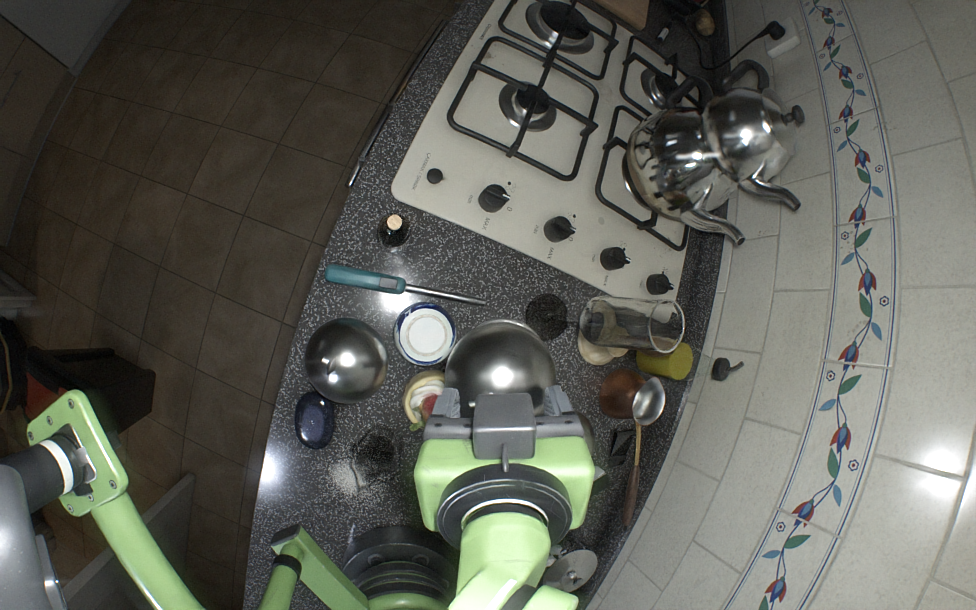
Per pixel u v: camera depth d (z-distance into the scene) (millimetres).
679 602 337
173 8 963
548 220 485
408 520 454
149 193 1031
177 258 1086
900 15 171
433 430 197
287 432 413
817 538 217
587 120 465
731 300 493
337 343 341
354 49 1249
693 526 392
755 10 494
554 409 226
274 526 402
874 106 245
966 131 123
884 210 239
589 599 484
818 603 175
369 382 356
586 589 497
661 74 513
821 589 181
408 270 453
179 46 1006
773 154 285
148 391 1003
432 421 206
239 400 1165
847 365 264
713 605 288
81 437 91
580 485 158
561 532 153
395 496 449
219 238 1138
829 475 239
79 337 928
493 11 471
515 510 143
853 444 225
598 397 526
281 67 1167
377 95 1286
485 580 101
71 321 912
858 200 279
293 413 415
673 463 490
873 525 165
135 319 1028
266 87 1156
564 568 440
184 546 1014
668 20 591
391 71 1296
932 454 136
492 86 471
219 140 1115
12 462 54
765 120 269
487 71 430
